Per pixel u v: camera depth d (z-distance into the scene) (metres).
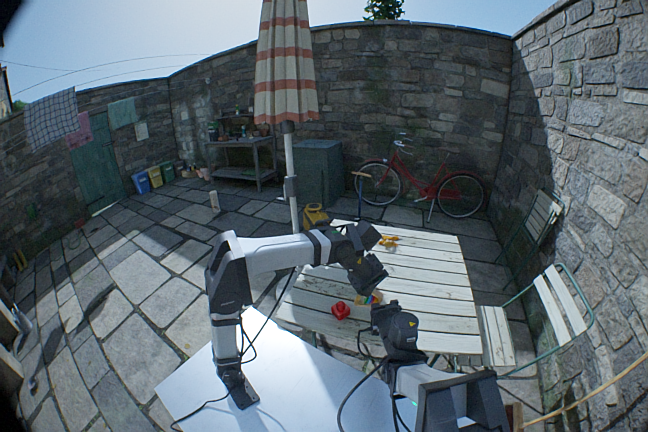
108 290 1.372
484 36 1.787
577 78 0.743
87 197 2.554
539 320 1.067
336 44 2.496
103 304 1.214
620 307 0.394
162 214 2.805
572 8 0.487
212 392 0.431
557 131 1.130
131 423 0.514
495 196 2.516
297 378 0.510
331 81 2.795
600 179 0.679
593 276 0.655
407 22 2.034
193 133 4.163
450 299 0.727
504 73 1.921
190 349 1.108
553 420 0.466
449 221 2.628
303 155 2.796
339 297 0.762
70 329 0.836
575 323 0.466
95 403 0.482
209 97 3.587
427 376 0.233
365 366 1.121
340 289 0.794
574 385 0.477
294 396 0.460
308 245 0.414
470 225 2.532
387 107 2.719
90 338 0.876
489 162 2.528
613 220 0.557
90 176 2.558
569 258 0.915
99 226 2.414
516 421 0.556
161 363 0.954
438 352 0.544
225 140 3.273
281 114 0.894
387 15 4.868
